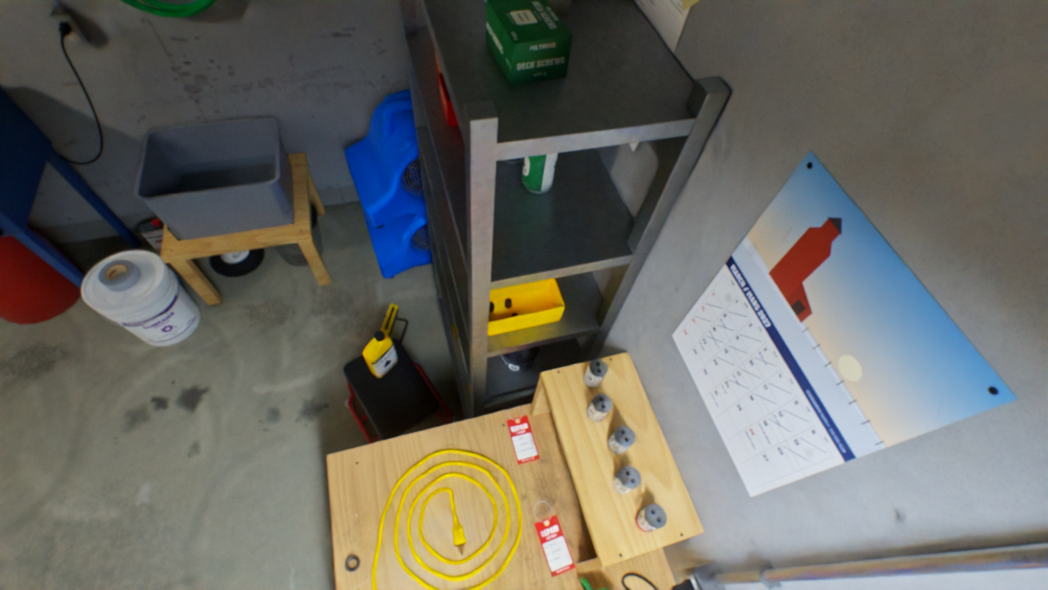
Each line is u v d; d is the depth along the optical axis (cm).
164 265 207.5
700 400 88.0
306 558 186.0
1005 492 42.1
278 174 197.1
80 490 191.6
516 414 132.0
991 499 43.3
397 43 213.2
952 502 46.8
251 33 193.5
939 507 48.1
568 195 101.0
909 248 46.1
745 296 70.2
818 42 51.3
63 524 185.0
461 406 223.4
